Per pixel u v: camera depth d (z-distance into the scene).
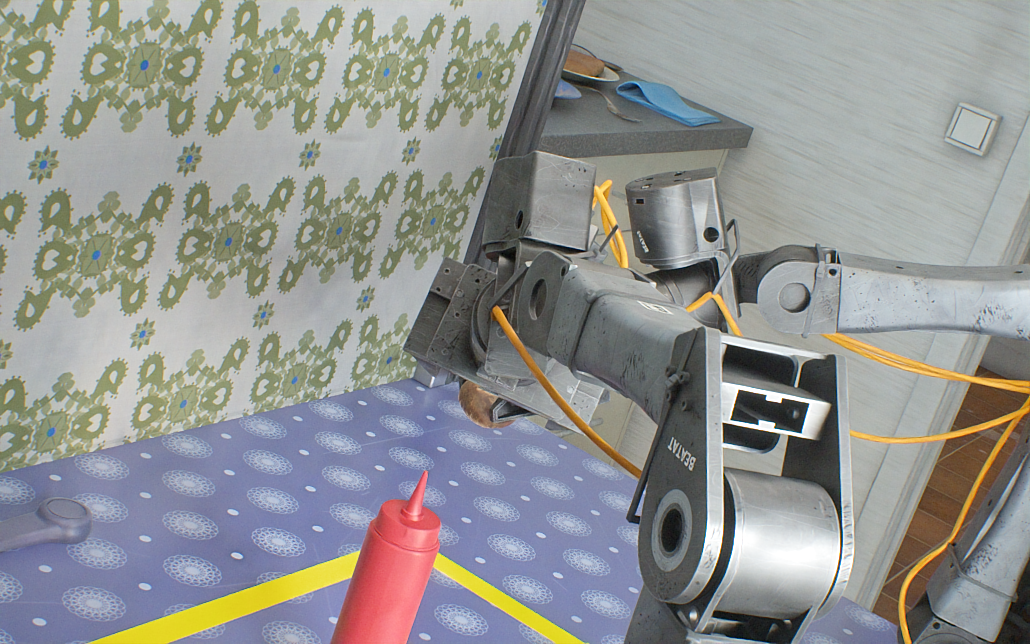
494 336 1.062
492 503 1.716
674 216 1.308
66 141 1.348
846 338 1.385
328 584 1.456
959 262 2.918
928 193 2.931
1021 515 1.347
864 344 1.387
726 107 3.101
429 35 1.698
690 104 3.049
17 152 1.310
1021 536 1.351
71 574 1.340
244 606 1.378
